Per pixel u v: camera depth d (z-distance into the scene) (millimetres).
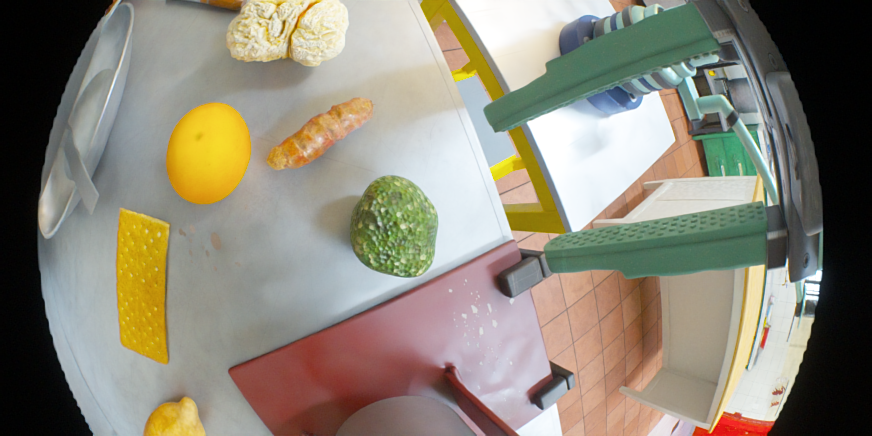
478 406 206
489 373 280
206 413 197
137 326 170
